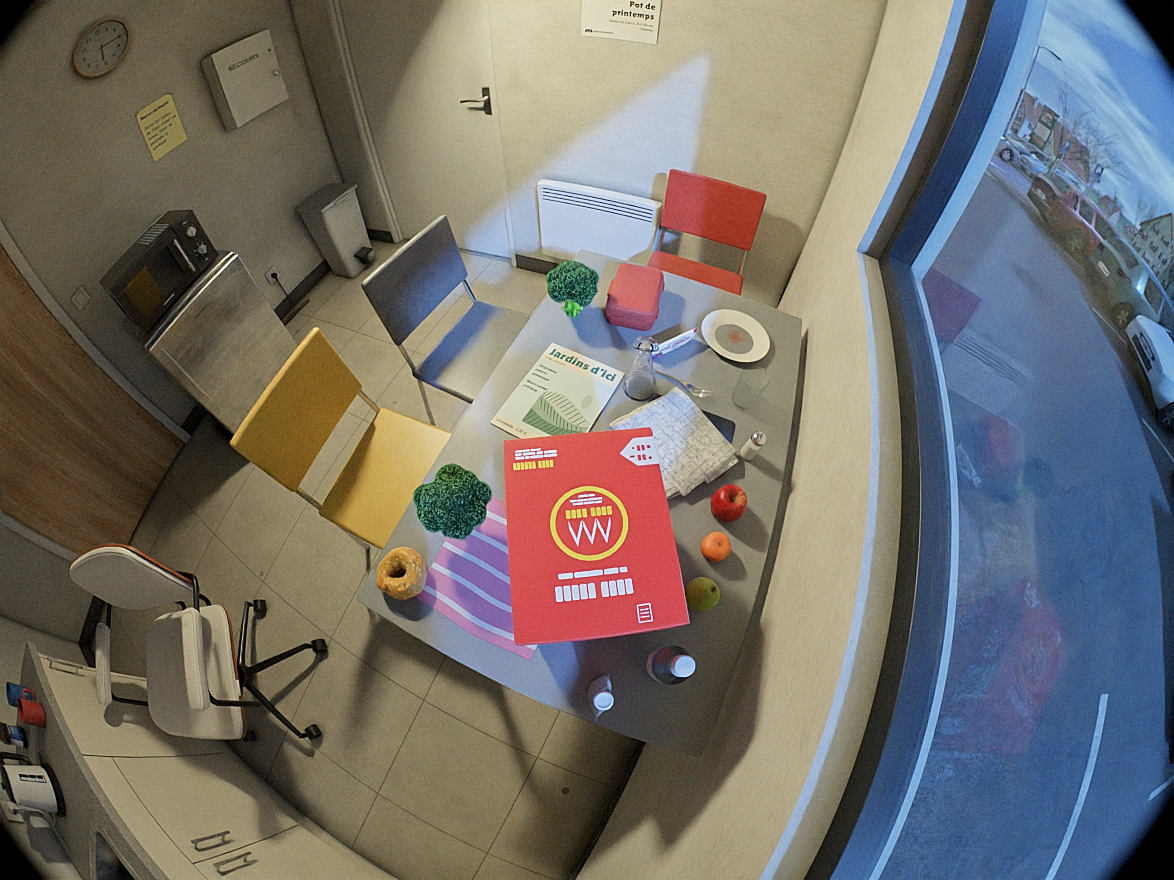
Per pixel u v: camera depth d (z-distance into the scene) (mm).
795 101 1042
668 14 943
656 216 1655
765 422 954
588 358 1044
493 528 825
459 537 706
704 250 1777
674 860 462
